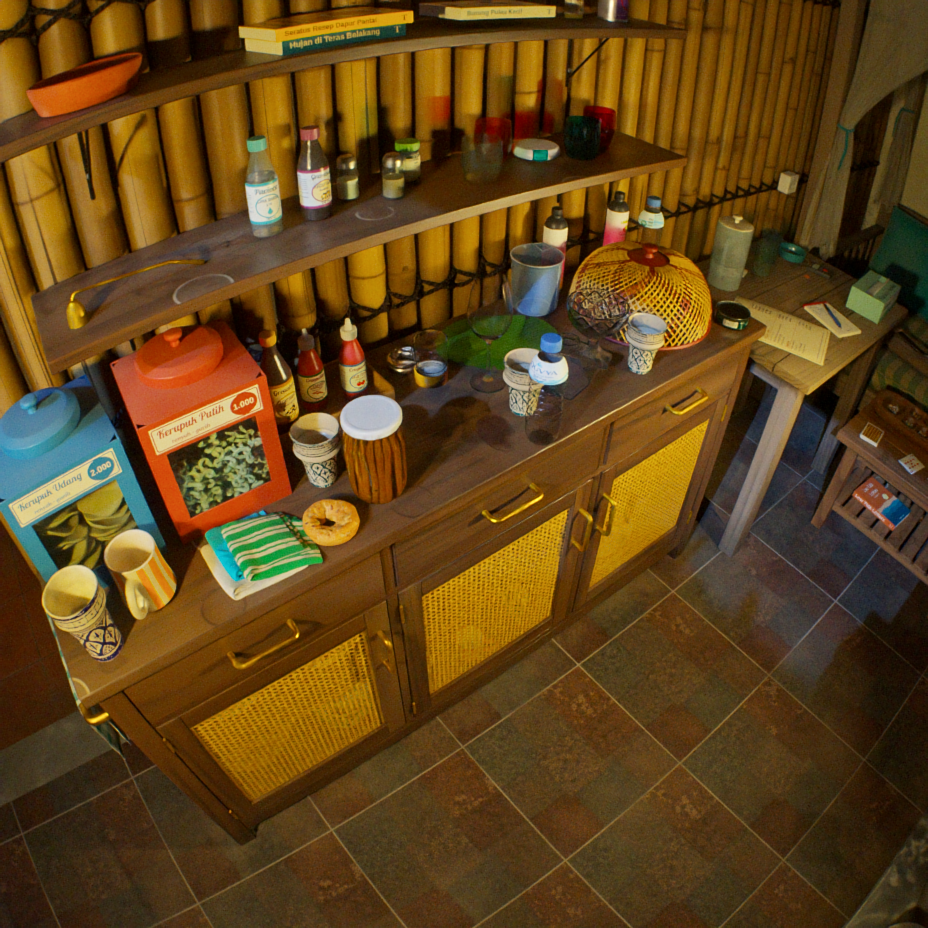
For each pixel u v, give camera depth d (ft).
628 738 5.480
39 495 2.571
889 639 6.085
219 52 2.806
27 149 1.939
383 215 3.277
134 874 4.341
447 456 3.837
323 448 3.395
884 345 7.552
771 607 6.444
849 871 4.392
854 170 8.054
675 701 5.728
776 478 7.784
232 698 3.499
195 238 3.150
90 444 2.695
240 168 3.306
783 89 5.926
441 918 4.342
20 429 2.577
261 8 2.786
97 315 2.635
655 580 6.710
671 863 4.636
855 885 4.287
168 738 3.327
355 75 3.364
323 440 3.617
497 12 2.956
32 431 2.572
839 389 7.668
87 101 2.048
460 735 5.508
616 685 5.862
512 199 3.518
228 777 3.974
